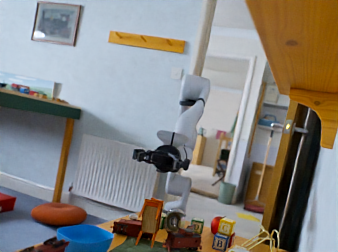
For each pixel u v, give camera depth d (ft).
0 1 9.332
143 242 2.661
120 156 7.941
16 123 9.220
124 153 7.908
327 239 1.443
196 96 3.875
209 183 19.066
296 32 1.359
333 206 1.504
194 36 7.650
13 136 9.258
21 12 9.123
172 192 4.318
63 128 8.757
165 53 7.869
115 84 8.280
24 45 9.105
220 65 21.308
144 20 8.018
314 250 1.930
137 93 8.105
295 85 2.353
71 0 8.631
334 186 1.660
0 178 9.357
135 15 8.088
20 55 9.150
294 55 1.669
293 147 5.402
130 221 2.779
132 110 8.152
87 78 8.517
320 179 2.928
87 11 8.490
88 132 8.533
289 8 1.153
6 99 6.408
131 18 8.121
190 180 4.350
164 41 7.815
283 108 15.029
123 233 2.695
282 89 2.591
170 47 7.773
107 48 8.331
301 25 1.277
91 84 8.484
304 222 4.116
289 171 5.811
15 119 9.229
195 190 14.545
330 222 1.477
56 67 8.795
